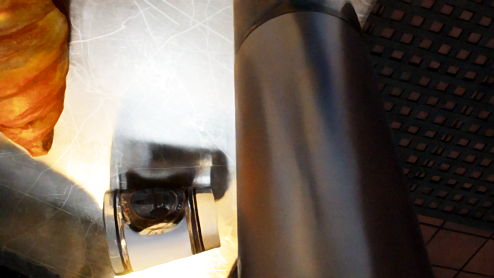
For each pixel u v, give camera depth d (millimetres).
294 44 210
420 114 1543
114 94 335
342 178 163
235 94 223
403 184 176
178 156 365
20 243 412
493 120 1555
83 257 423
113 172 372
